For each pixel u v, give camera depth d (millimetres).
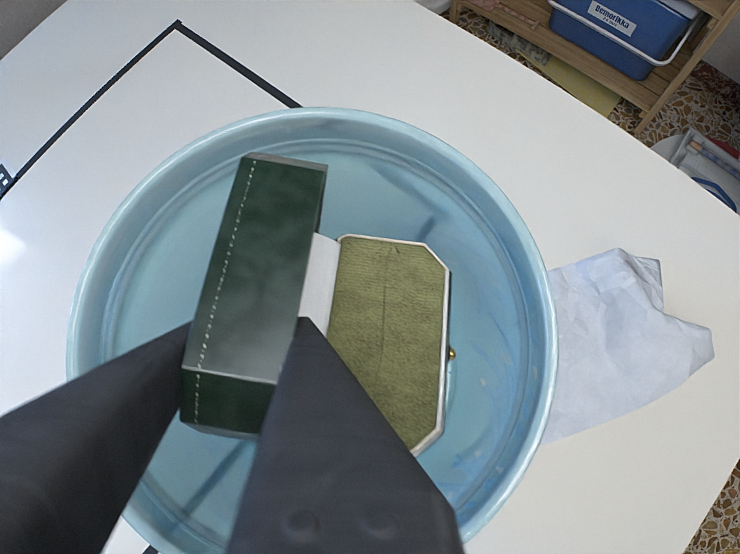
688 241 566
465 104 639
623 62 1347
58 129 668
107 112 671
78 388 95
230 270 137
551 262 567
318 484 66
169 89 675
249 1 721
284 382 102
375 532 56
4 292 593
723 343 525
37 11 1290
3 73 717
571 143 614
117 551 490
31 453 69
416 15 693
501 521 484
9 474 63
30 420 79
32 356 564
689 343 494
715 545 1083
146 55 700
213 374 124
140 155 643
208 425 130
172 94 672
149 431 102
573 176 600
